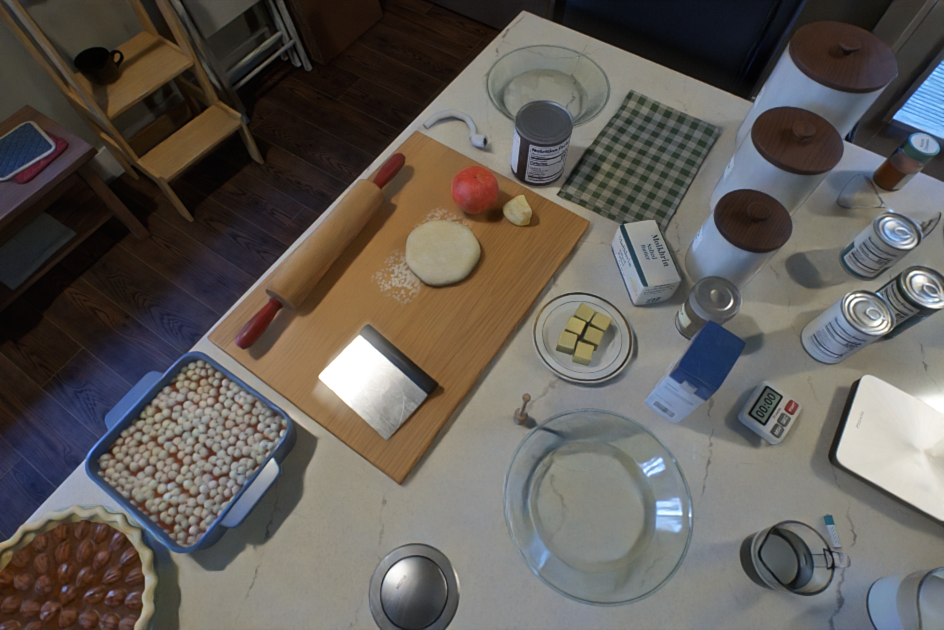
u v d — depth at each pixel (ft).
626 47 4.306
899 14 5.657
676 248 3.106
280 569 2.331
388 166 3.127
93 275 6.546
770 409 2.587
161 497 2.343
